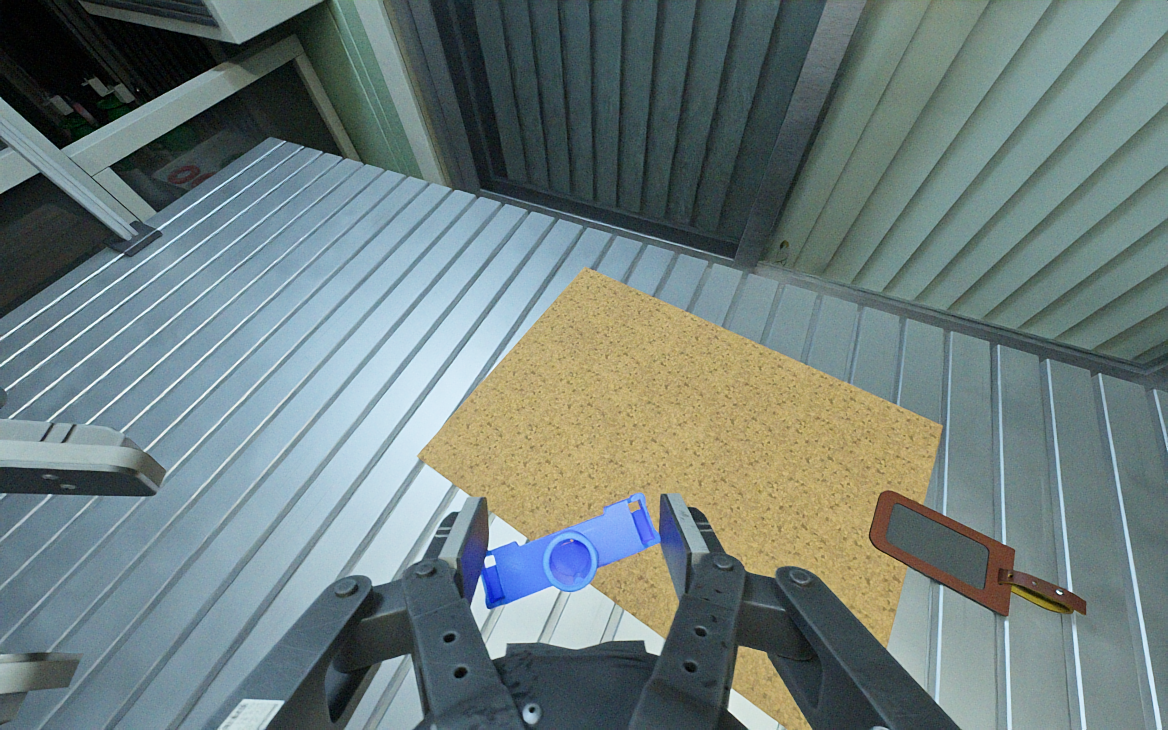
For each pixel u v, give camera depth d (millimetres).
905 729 74
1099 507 417
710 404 493
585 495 444
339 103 1180
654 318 564
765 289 585
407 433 494
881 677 83
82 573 428
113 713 366
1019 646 362
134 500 466
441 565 116
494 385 520
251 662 381
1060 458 444
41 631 402
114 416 524
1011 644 363
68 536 448
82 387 550
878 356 520
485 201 716
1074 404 475
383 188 749
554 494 446
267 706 78
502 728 67
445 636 88
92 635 398
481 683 77
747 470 450
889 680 82
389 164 1292
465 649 84
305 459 482
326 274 640
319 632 95
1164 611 370
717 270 608
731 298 579
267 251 674
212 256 673
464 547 125
